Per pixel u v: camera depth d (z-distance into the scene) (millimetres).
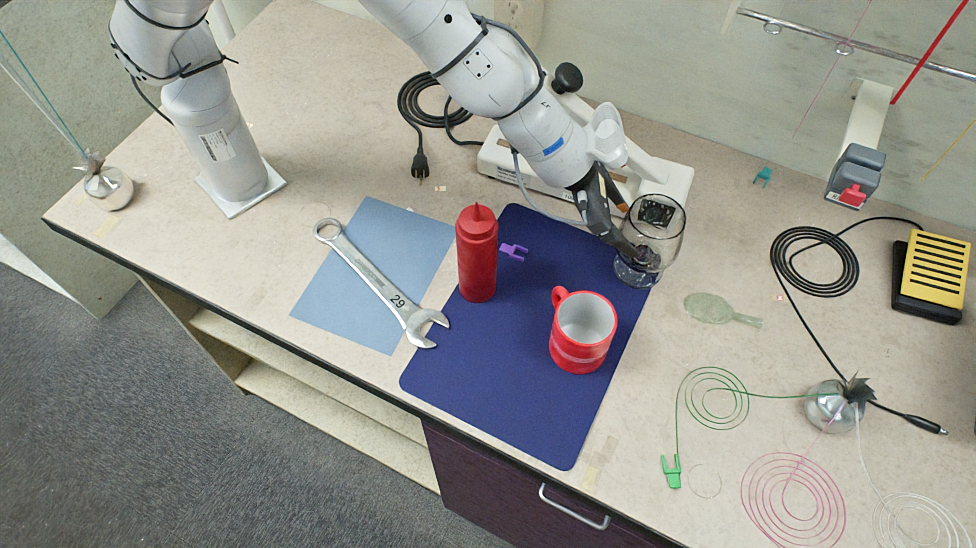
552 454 844
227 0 1477
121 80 1701
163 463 1740
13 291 2019
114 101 1707
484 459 1040
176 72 822
